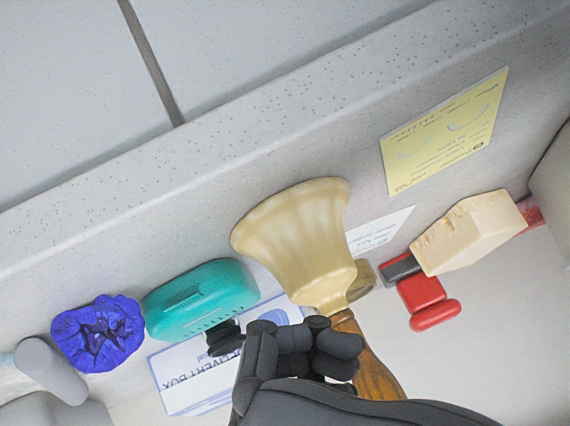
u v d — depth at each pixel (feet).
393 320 2.182
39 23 1.046
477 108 0.976
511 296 2.112
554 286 2.089
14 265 0.874
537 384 2.012
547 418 1.976
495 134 1.145
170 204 0.872
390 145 0.976
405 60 0.825
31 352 1.144
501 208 1.498
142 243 0.963
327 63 0.851
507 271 2.140
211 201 0.919
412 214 1.439
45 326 1.148
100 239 0.889
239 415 0.601
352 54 0.846
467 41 0.811
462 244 1.515
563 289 2.080
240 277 1.167
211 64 0.938
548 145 1.352
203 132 0.865
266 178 0.920
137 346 1.078
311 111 0.835
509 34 0.804
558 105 1.133
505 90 0.968
